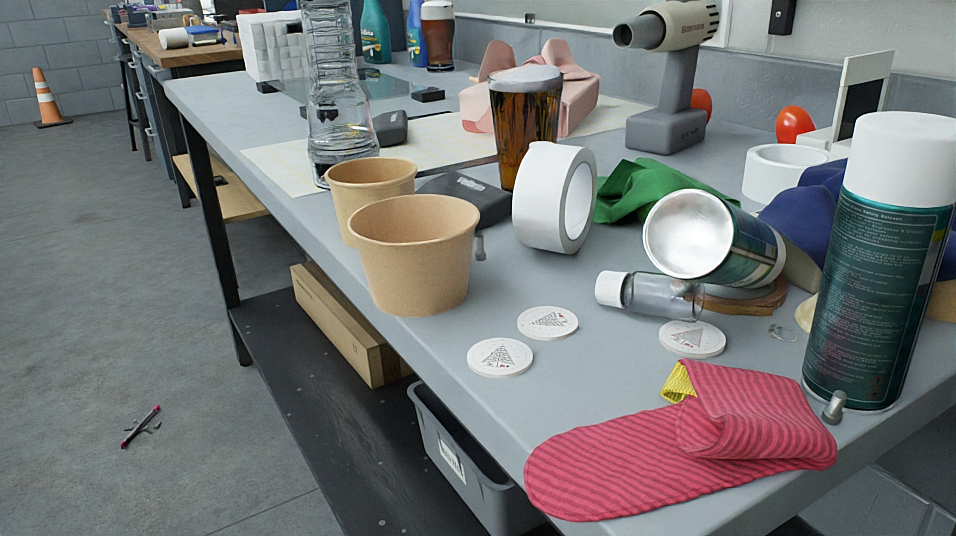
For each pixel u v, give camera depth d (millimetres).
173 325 2345
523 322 540
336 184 660
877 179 366
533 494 379
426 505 1255
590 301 574
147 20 3056
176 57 2165
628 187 739
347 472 1343
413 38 1703
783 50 997
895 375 410
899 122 370
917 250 370
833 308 411
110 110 5833
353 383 1620
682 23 878
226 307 1980
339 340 1717
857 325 401
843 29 910
